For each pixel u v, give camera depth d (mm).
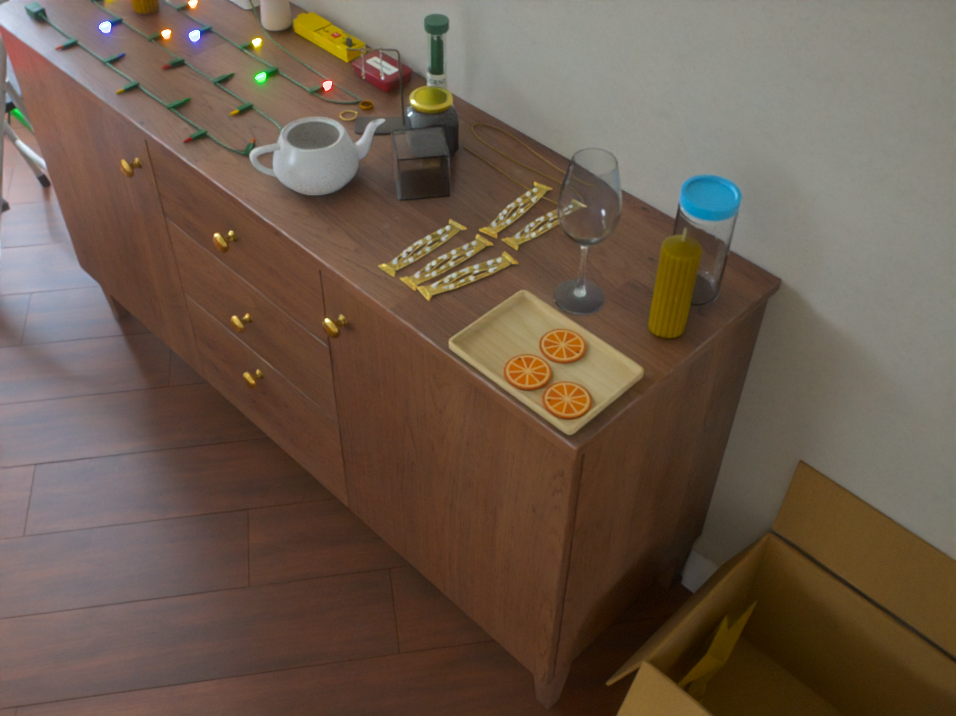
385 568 2087
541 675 1738
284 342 1798
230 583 2058
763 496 1777
